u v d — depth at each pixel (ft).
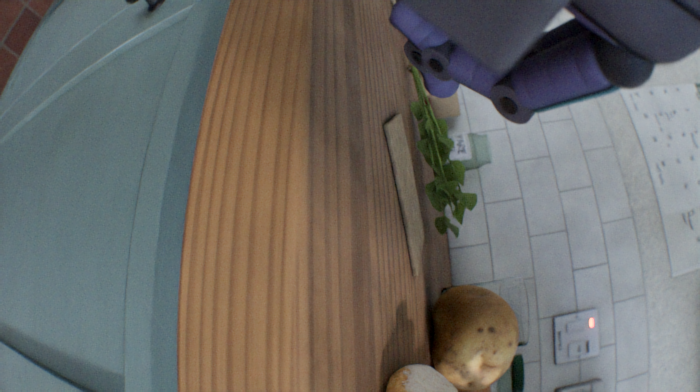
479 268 2.019
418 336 0.718
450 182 1.021
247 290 0.277
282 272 0.273
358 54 0.569
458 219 0.980
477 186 2.198
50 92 0.973
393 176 0.682
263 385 0.244
